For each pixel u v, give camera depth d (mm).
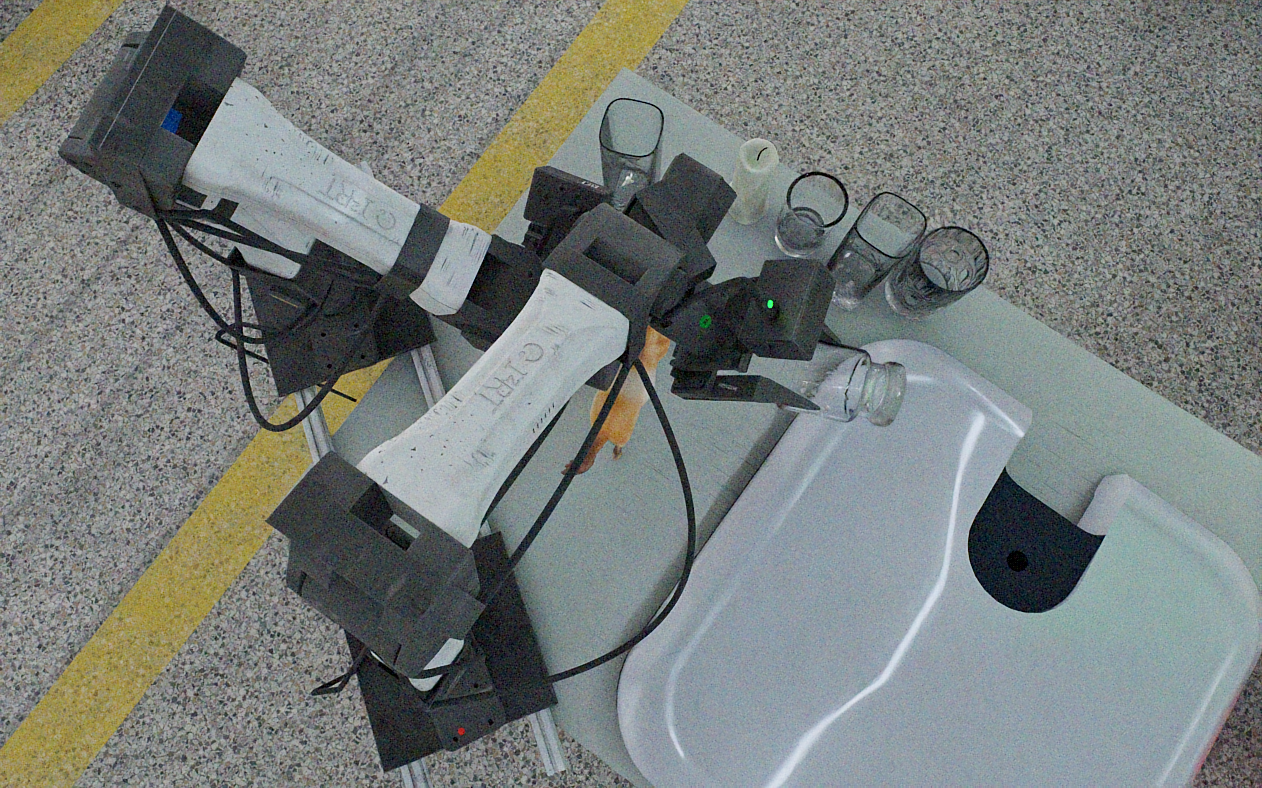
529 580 770
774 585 704
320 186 421
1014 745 665
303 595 379
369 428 806
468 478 342
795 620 693
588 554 775
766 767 669
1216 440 796
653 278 417
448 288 474
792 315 456
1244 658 688
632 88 893
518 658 728
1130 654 683
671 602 559
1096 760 666
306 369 793
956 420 737
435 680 570
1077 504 783
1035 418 803
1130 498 720
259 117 399
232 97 390
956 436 732
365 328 513
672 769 672
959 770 660
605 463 796
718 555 720
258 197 409
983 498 715
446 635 373
